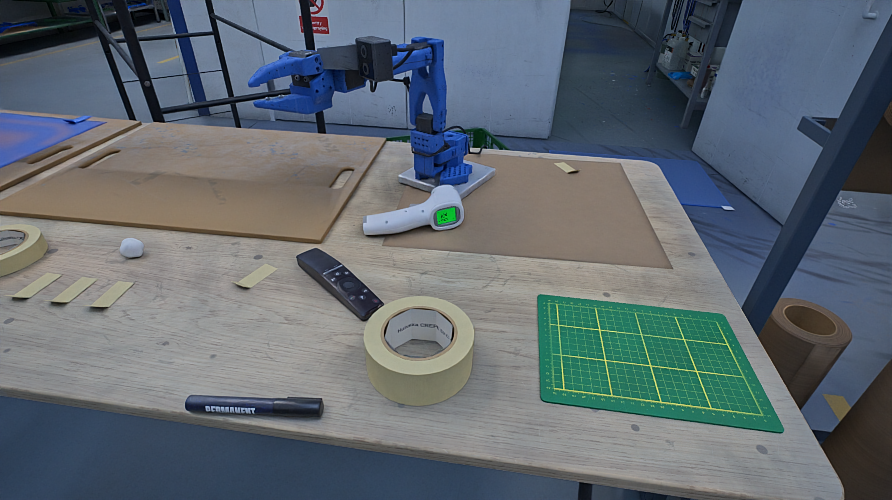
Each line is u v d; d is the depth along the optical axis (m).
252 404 0.453
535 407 0.476
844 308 1.758
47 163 0.914
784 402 0.488
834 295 1.822
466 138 0.877
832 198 0.612
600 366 0.520
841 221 2.313
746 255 2.041
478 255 0.700
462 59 2.930
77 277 0.634
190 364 0.512
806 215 0.630
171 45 5.419
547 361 0.524
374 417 0.461
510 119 3.100
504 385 0.498
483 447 0.437
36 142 1.000
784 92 2.233
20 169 0.889
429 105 3.126
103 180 0.858
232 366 0.511
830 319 0.801
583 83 4.412
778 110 2.271
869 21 1.803
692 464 0.428
